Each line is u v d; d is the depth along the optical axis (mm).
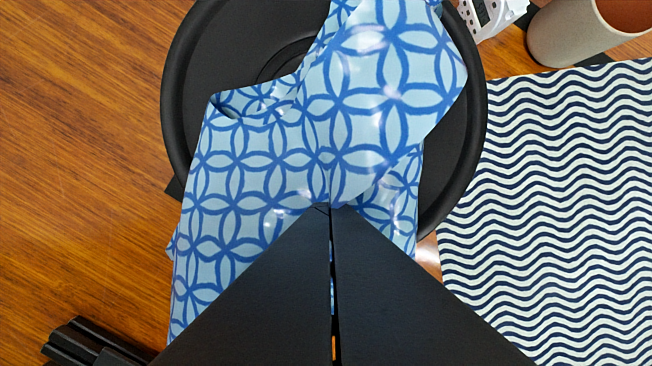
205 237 124
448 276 311
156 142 294
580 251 317
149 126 293
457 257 311
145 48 291
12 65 286
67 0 287
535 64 310
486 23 274
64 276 294
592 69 311
